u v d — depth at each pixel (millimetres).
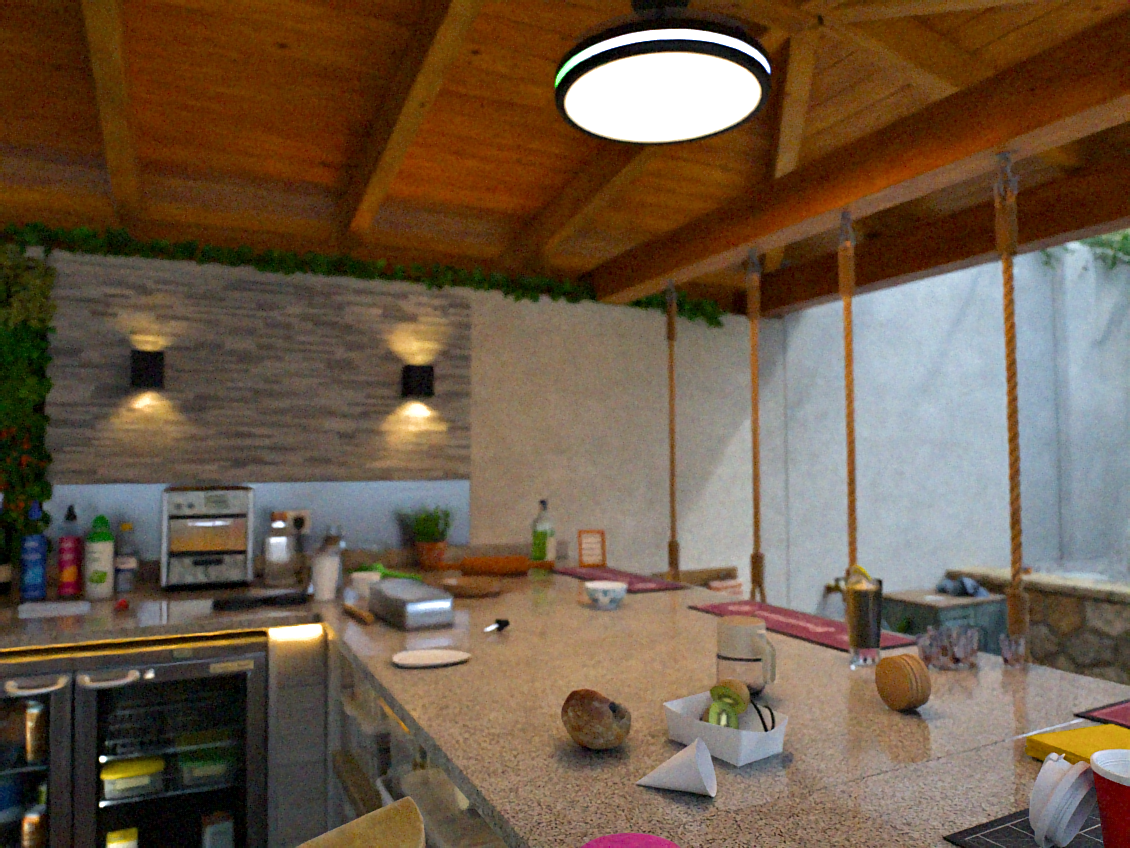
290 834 2092
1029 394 4898
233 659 2044
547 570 2966
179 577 2461
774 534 3937
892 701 1258
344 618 2040
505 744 1115
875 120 2692
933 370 4511
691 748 940
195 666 2003
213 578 2504
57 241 2620
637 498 3593
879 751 1074
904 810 888
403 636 1825
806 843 814
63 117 2459
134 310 2705
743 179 3209
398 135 2427
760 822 864
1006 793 928
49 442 2570
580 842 821
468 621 2000
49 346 2583
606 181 2847
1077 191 2485
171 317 2750
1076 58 1603
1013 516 1783
